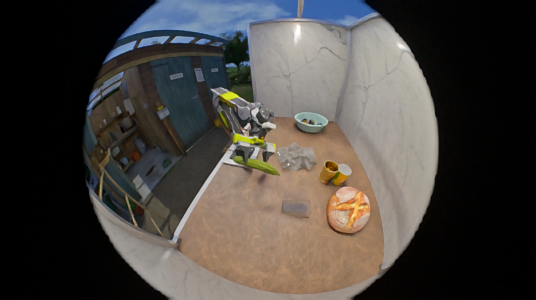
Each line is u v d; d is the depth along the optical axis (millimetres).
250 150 711
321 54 690
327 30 521
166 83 1341
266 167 357
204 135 2572
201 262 241
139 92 1032
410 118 173
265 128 361
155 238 188
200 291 78
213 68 2378
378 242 182
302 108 1076
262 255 281
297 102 1050
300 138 836
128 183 915
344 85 770
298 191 483
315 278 177
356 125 650
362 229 270
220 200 471
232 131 568
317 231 326
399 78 183
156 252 136
